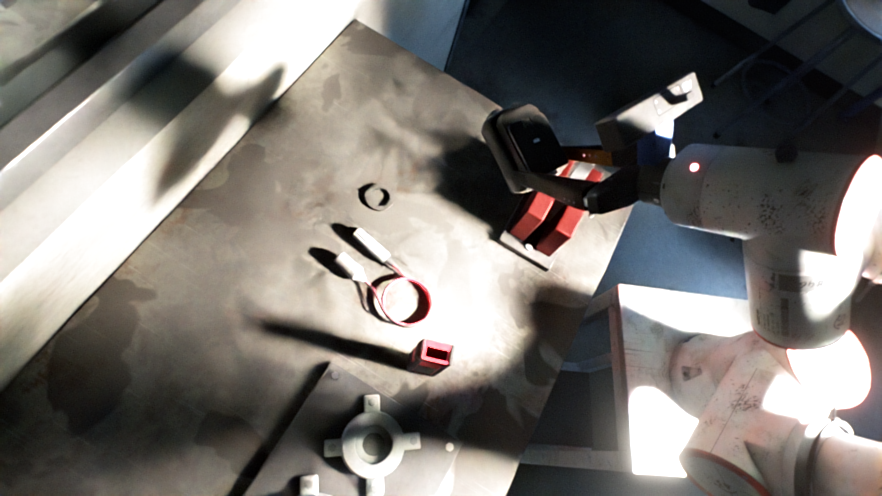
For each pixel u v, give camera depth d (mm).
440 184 860
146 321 689
